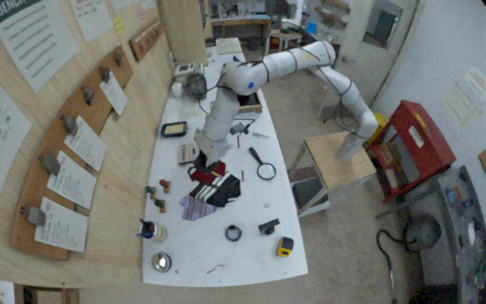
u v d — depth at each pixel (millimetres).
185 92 1090
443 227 812
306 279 1191
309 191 1369
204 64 1264
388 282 1011
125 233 493
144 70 717
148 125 784
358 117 645
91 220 344
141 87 700
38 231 155
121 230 475
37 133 187
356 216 1444
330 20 2203
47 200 196
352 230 1375
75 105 291
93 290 1055
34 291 473
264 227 481
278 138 1992
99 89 383
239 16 2647
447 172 827
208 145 467
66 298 773
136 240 551
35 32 104
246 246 585
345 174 811
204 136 472
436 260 794
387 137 1747
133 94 630
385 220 1371
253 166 761
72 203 272
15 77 98
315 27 2189
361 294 1020
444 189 590
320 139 938
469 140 524
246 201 678
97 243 343
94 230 346
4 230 78
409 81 1155
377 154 1574
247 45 3631
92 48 327
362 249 1259
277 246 578
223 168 755
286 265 538
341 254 1269
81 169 317
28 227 133
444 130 826
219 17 2561
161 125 929
